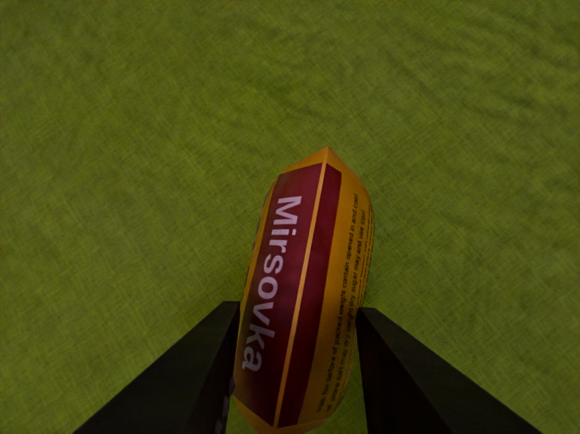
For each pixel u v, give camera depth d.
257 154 0.315
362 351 0.146
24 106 0.336
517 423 0.075
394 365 0.106
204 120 0.324
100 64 0.341
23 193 0.319
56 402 0.282
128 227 0.307
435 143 0.308
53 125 0.331
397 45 0.329
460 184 0.300
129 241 0.305
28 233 0.311
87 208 0.313
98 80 0.338
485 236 0.290
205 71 0.334
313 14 0.340
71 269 0.303
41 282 0.302
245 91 0.327
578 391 0.264
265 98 0.325
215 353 0.101
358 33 0.333
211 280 0.295
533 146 0.303
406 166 0.305
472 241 0.290
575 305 0.276
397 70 0.324
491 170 0.301
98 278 0.300
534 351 0.271
